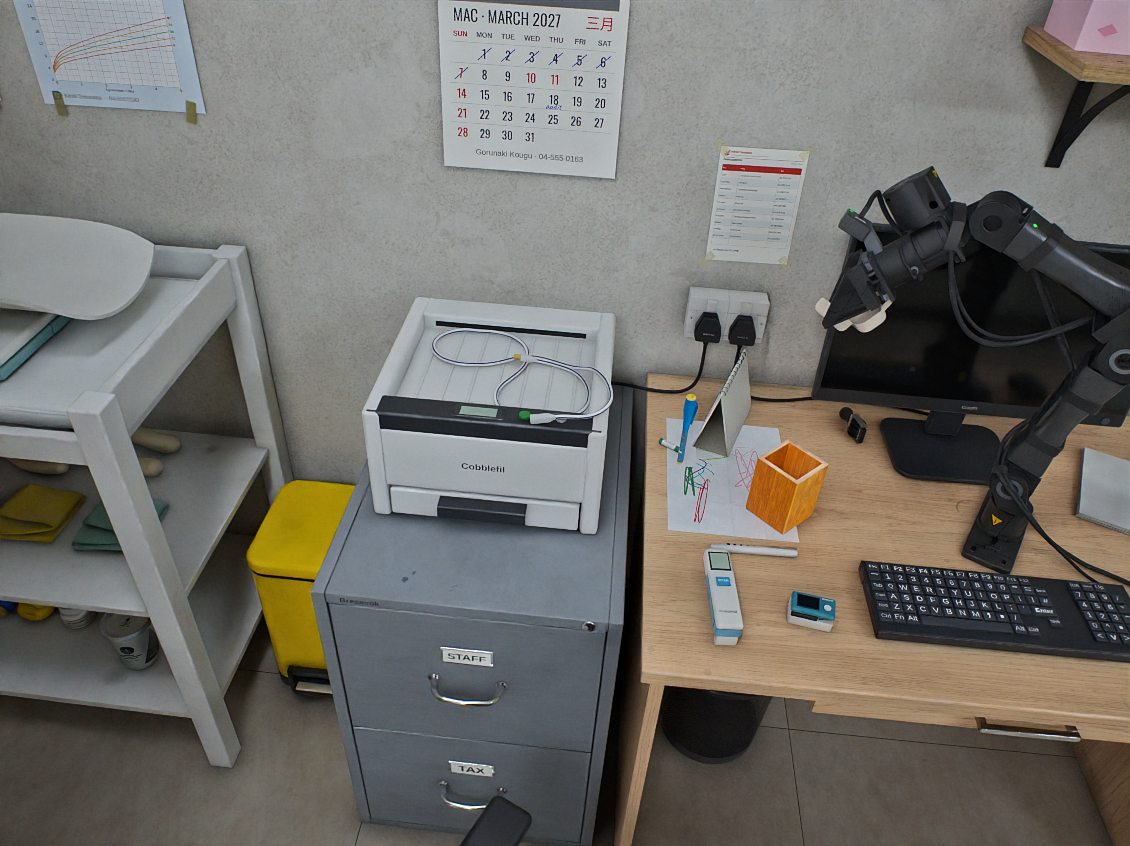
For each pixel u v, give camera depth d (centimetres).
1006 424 159.2
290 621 175.8
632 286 156.6
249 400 175.7
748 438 152.1
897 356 138.8
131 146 148.7
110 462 121.9
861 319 130.0
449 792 155.7
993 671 113.4
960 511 139.0
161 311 147.5
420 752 147.9
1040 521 137.8
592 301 159.4
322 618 126.8
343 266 159.8
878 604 118.8
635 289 157.0
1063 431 118.4
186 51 137.2
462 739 144.1
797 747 184.3
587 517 132.3
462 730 142.2
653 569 125.7
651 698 122.2
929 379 140.5
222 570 196.7
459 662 129.9
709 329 152.1
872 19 125.0
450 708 138.5
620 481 145.7
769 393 163.8
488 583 126.0
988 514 132.4
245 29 134.5
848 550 130.6
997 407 142.3
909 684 111.2
